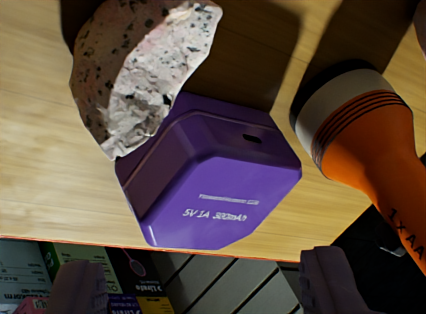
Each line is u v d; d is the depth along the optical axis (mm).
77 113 231
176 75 198
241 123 249
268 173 248
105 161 254
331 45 262
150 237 246
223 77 249
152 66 192
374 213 2546
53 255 1596
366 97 259
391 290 3214
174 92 204
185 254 1836
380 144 254
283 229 351
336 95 262
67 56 212
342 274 171
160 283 1739
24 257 1581
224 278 1728
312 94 269
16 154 232
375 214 2556
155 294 1697
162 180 234
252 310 1651
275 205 266
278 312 1597
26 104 218
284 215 341
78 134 238
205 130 230
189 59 198
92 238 286
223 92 255
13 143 228
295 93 274
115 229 288
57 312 161
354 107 258
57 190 254
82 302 166
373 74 270
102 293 184
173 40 189
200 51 198
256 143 245
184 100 238
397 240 250
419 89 311
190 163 226
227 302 1709
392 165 252
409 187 246
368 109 256
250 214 263
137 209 241
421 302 3531
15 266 1544
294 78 267
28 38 201
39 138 231
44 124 228
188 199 238
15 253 1573
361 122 255
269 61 253
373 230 2650
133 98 194
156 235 246
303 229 360
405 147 256
